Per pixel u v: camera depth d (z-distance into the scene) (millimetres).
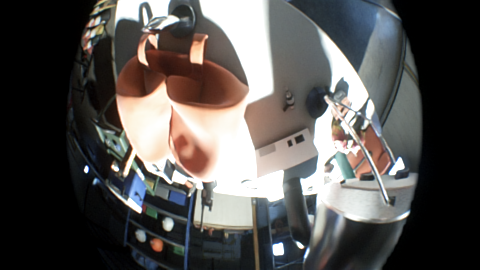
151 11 140
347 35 803
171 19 120
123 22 114
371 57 843
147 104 189
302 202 294
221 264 9330
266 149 405
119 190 541
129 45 165
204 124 217
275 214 4815
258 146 411
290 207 301
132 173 734
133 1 94
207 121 213
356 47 853
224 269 8959
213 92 259
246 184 579
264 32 210
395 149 902
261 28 205
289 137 372
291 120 350
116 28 108
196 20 181
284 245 4840
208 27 197
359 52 879
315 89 274
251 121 346
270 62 250
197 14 177
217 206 1731
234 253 5178
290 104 296
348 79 260
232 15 187
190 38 205
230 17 190
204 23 191
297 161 309
